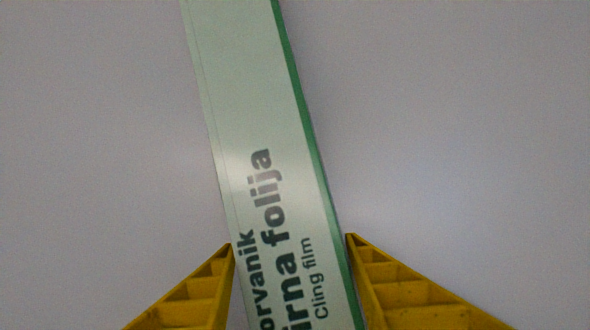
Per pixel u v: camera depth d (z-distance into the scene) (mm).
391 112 204
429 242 193
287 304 152
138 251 207
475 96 200
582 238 187
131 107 218
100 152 217
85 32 227
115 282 206
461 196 195
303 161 159
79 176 216
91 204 213
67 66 225
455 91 202
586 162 191
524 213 191
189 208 208
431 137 200
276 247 155
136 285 205
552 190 191
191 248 205
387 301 134
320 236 154
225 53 168
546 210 190
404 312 118
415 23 208
